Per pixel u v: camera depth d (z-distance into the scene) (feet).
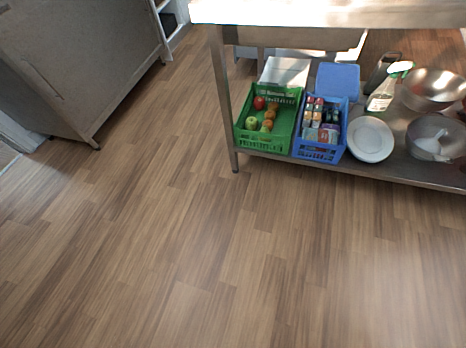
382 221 3.711
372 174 3.310
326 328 3.023
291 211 3.979
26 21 3.462
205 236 3.900
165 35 6.806
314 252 3.565
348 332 2.977
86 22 4.300
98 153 5.251
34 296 3.661
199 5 2.009
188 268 3.640
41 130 5.032
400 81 5.480
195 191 4.411
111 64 5.006
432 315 2.990
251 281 3.437
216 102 5.778
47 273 3.841
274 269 3.494
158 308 3.370
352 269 3.374
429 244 3.450
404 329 2.939
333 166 3.438
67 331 3.339
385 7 1.638
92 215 4.364
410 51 6.061
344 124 3.411
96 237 4.103
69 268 3.845
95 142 5.153
